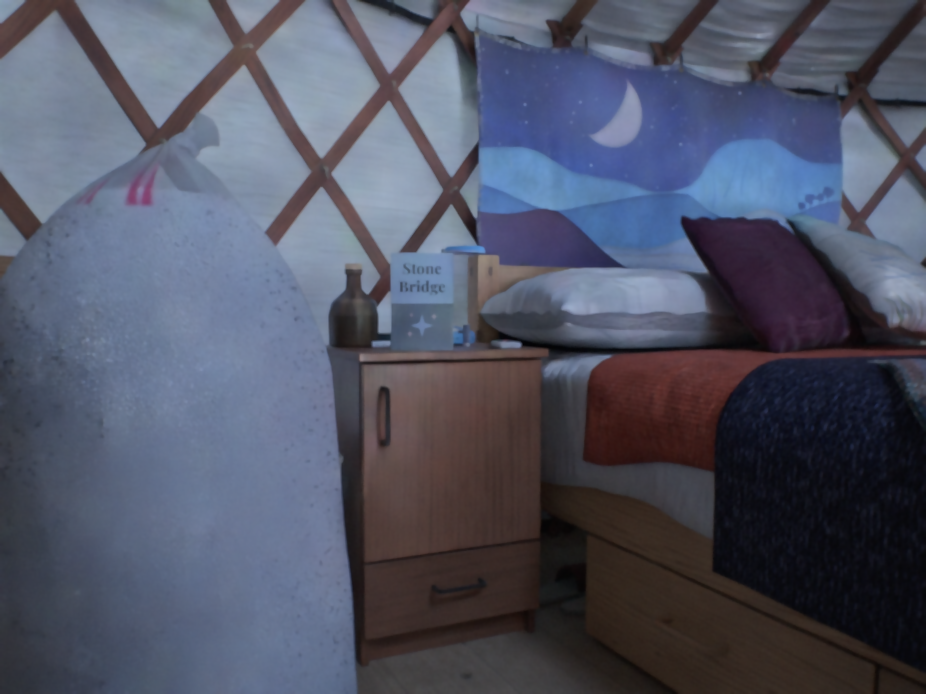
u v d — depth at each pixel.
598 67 2.260
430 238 2.136
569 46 2.346
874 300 1.687
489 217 2.128
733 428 1.148
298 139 1.800
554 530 2.377
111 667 0.717
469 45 2.142
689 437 1.249
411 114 2.029
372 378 1.464
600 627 1.563
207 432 0.715
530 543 1.631
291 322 0.811
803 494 1.029
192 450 0.709
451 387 1.536
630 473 1.436
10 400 0.706
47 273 0.723
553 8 2.259
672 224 2.396
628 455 1.424
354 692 0.866
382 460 1.479
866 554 0.940
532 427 1.621
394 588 1.502
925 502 0.871
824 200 2.655
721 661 1.249
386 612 1.496
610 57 2.280
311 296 1.890
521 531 1.620
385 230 2.040
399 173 2.060
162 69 1.583
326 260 1.915
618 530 1.503
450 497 1.545
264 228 1.785
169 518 0.706
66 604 0.715
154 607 0.711
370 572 1.479
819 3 2.380
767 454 1.088
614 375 1.494
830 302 1.733
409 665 1.511
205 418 0.714
